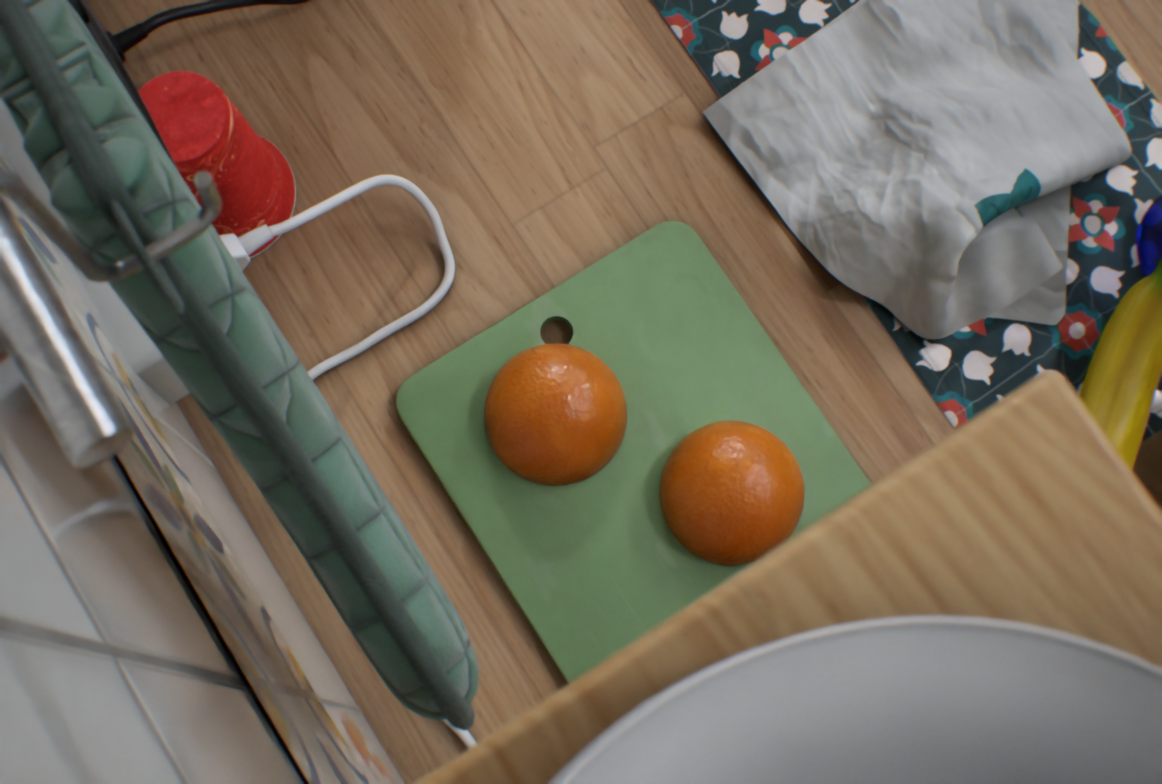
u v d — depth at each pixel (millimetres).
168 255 342
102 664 324
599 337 815
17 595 293
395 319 825
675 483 775
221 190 764
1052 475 242
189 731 367
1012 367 818
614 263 824
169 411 753
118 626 361
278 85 857
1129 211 839
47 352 253
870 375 818
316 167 846
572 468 780
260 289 829
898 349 821
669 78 858
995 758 213
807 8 867
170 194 343
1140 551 239
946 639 213
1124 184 843
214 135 732
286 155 847
